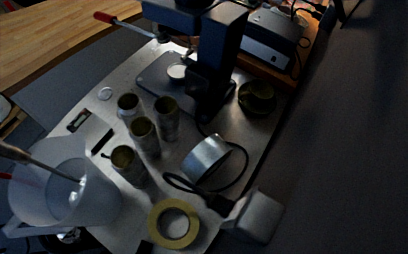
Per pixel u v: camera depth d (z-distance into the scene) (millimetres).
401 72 120
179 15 381
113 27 774
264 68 722
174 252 455
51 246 604
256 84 679
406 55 124
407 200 72
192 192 494
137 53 768
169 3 393
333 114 231
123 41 877
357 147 137
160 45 799
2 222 1104
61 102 827
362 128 142
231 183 545
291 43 592
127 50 939
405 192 75
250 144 613
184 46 804
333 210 125
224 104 675
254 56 726
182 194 528
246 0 979
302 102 492
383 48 163
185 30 408
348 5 456
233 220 225
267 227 206
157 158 570
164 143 593
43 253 954
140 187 527
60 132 580
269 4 1013
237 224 205
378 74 151
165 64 715
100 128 573
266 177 424
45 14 811
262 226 206
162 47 793
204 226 493
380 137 112
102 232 459
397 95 113
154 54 769
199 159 445
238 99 669
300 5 1060
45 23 771
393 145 96
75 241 636
